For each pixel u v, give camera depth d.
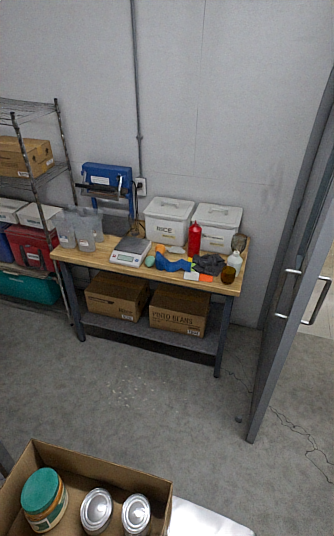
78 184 1.975
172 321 2.194
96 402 2.107
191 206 2.003
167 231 1.968
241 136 1.766
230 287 1.706
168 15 1.558
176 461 1.832
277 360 1.407
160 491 0.884
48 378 2.247
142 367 2.315
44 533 0.894
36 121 2.086
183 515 0.915
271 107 1.643
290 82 1.562
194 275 1.783
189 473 1.785
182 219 1.876
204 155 1.888
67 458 0.925
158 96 1.771
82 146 2.093
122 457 1.847
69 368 2.310
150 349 2.440
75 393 2.157
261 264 2.225
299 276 1.213
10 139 2.029
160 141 1.917
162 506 0.926
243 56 1.556
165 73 1.694
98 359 2.370
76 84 1.868
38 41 1.805
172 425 1.990
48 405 2.092
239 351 2.431
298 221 1.775
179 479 1.763
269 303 2.398
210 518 0.912
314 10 1.424
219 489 1.730
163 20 1.573
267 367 1.619
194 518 0.911
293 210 1.916
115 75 1.775
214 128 1.782
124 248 1.888
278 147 1.744
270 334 1.860
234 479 1.766
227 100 1.682
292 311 1.218
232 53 1.562
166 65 1.672
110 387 2.191
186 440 1.921
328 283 1.168
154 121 1.857
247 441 1.907
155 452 1.868
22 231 2.243
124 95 1.822
